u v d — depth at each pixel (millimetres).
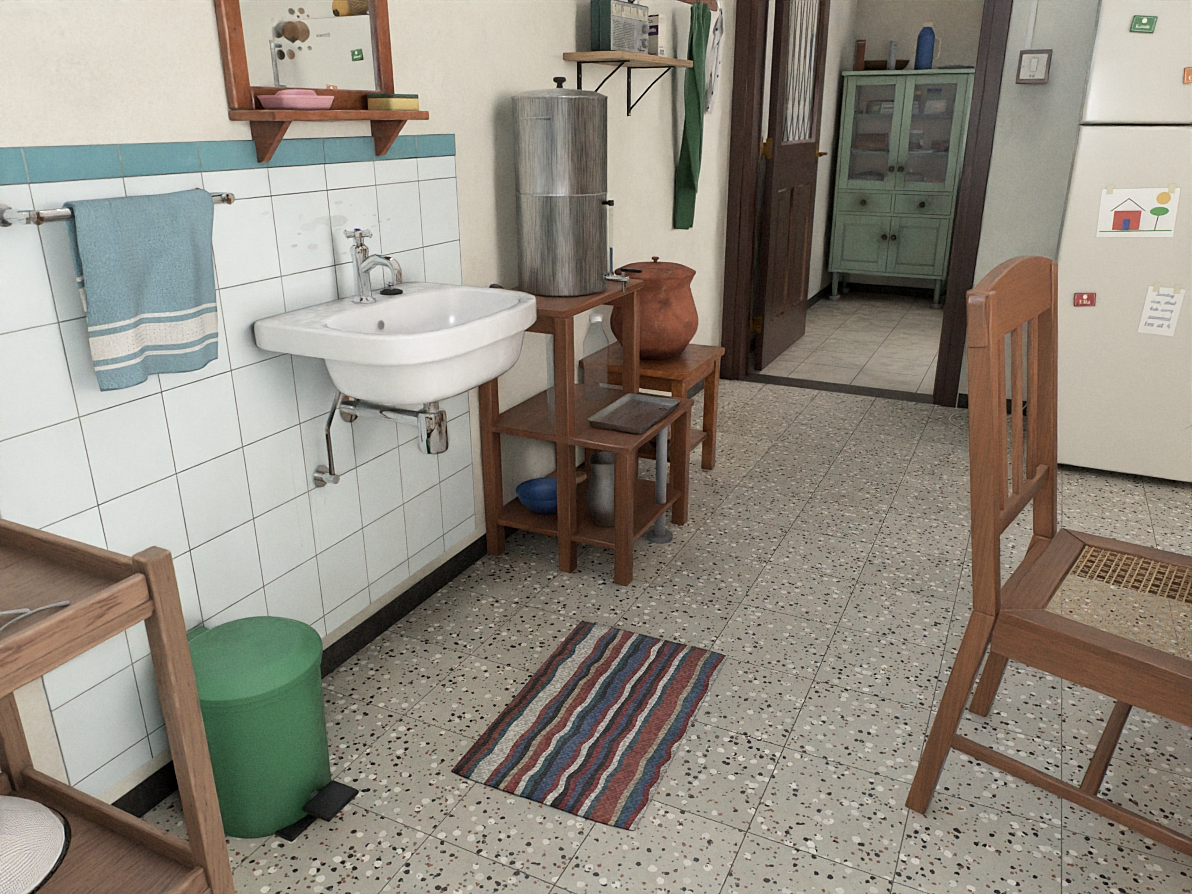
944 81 5364
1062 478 3098
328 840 1556
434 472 2272
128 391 1456
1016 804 1633
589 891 1452
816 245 5789
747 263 4100
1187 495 2957
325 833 1571
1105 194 2805
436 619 2239
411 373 1590
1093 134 2771
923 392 4065
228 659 1501
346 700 1929
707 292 3990
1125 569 1626
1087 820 1595
